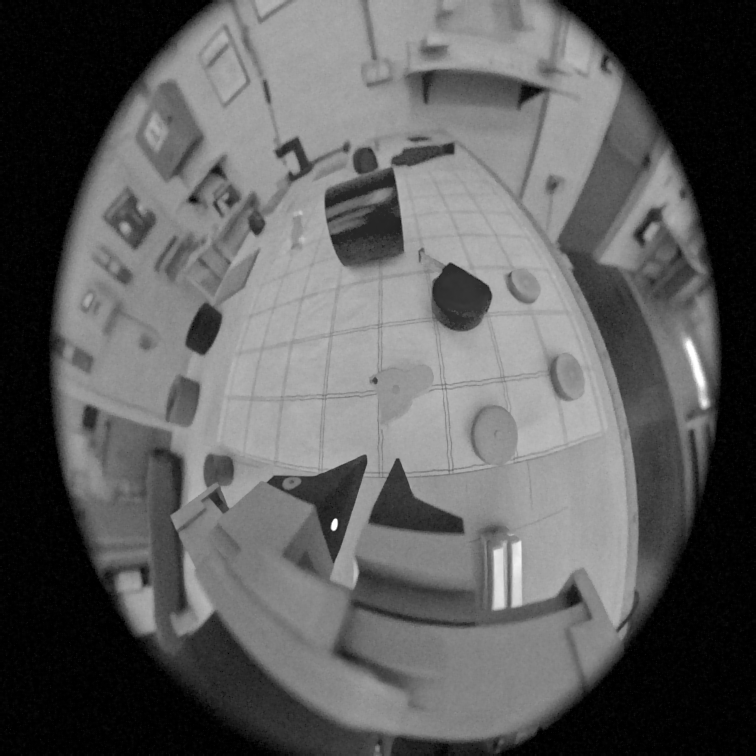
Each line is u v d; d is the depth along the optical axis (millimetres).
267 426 203
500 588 79
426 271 238
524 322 181
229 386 246
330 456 175
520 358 168
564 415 134
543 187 748
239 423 214
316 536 54
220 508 58
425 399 177
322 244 324
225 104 351
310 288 278
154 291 671
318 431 187
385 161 477
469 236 251
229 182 714
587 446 115
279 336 255
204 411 246
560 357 143
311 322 248
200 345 287
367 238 200
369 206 176
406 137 606
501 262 221
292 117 544
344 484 81
